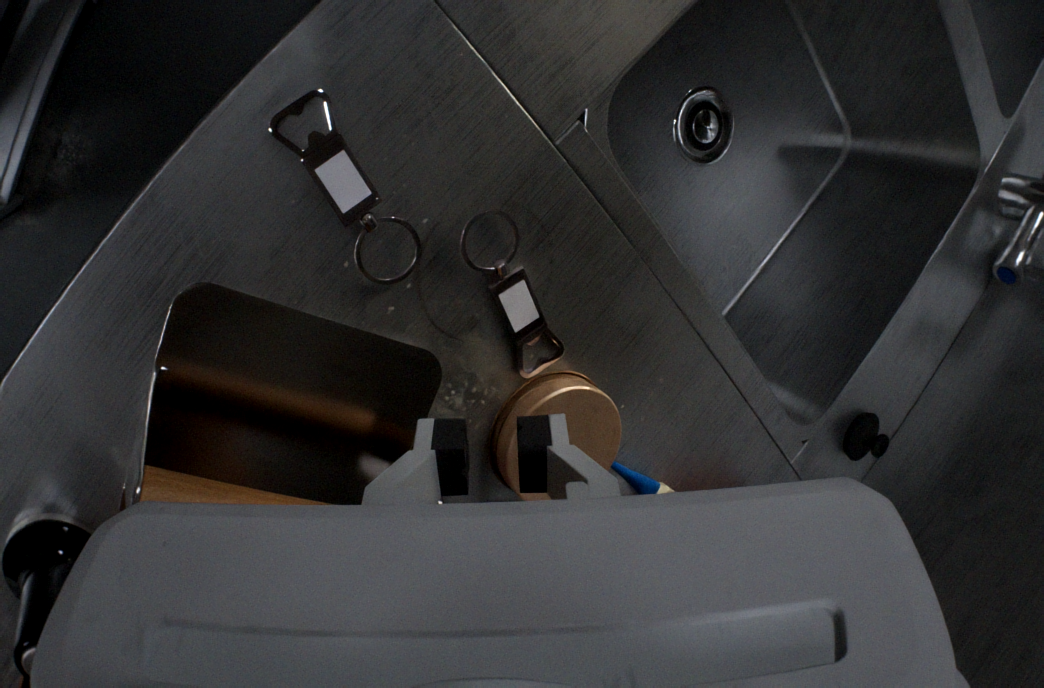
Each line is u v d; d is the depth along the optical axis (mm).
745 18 576
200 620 124
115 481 283
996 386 554
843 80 628
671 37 546
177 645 120
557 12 316
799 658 117
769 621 126
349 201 294
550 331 368
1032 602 424
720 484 487
